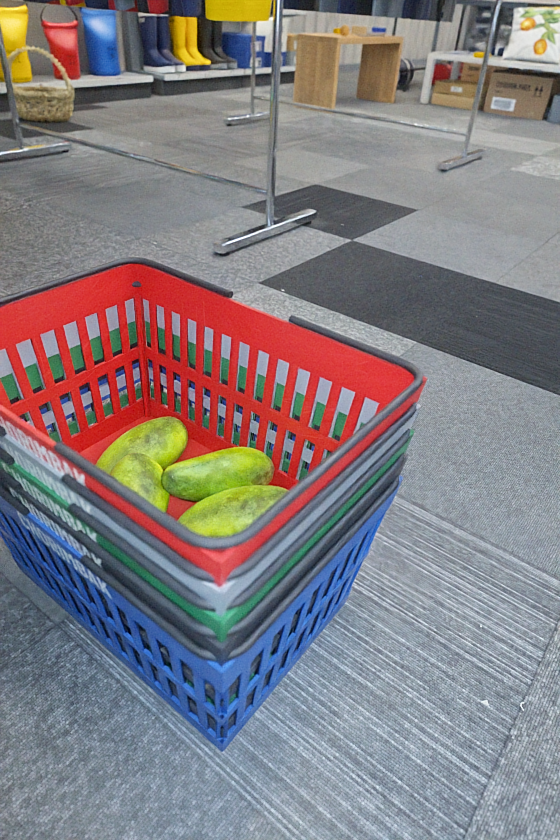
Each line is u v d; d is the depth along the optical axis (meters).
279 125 3.581
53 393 0.724
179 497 0.676
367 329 1.421
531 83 4.256
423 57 7.754
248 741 0.624
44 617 0.732
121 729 0.627
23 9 3.400
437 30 4.938
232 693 0.529
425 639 0.735
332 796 0.585
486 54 2.675
